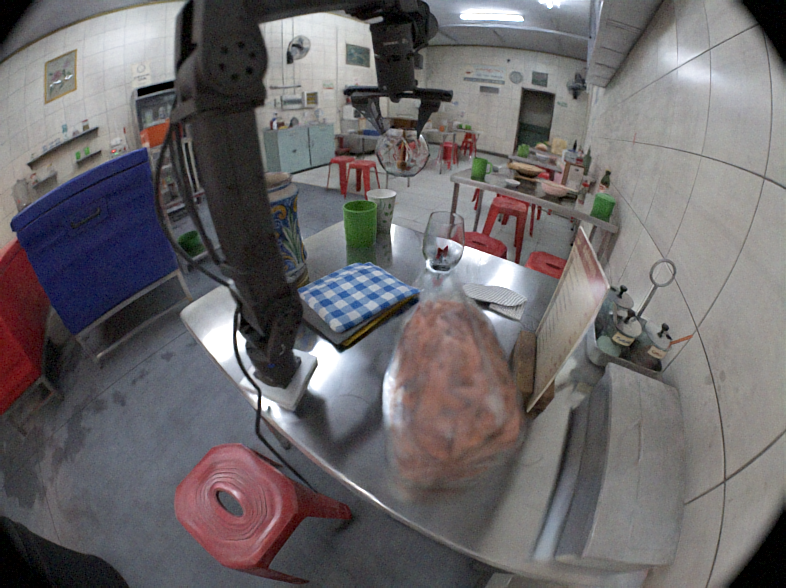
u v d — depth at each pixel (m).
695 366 0.248
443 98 0.343
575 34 2.870
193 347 1.295
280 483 0.465
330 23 3.670
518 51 4.945
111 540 0.351
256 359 0.306
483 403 0.185
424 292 0.533
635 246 0.733
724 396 0.150
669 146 0.481
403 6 0.218
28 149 0.889
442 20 3.910
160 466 0.732
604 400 0.272
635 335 0.314
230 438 0.917
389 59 0.288
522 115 6.932
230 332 0.429
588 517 0.154
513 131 6.341
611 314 0.359
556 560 0.153
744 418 0.093
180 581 0.362
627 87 0.982
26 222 0.463
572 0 1.733
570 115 5.170
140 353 1.201
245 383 0.339
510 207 1.873
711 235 0.271
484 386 0.191
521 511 0.213
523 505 0.218
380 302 0.467
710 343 0.224
